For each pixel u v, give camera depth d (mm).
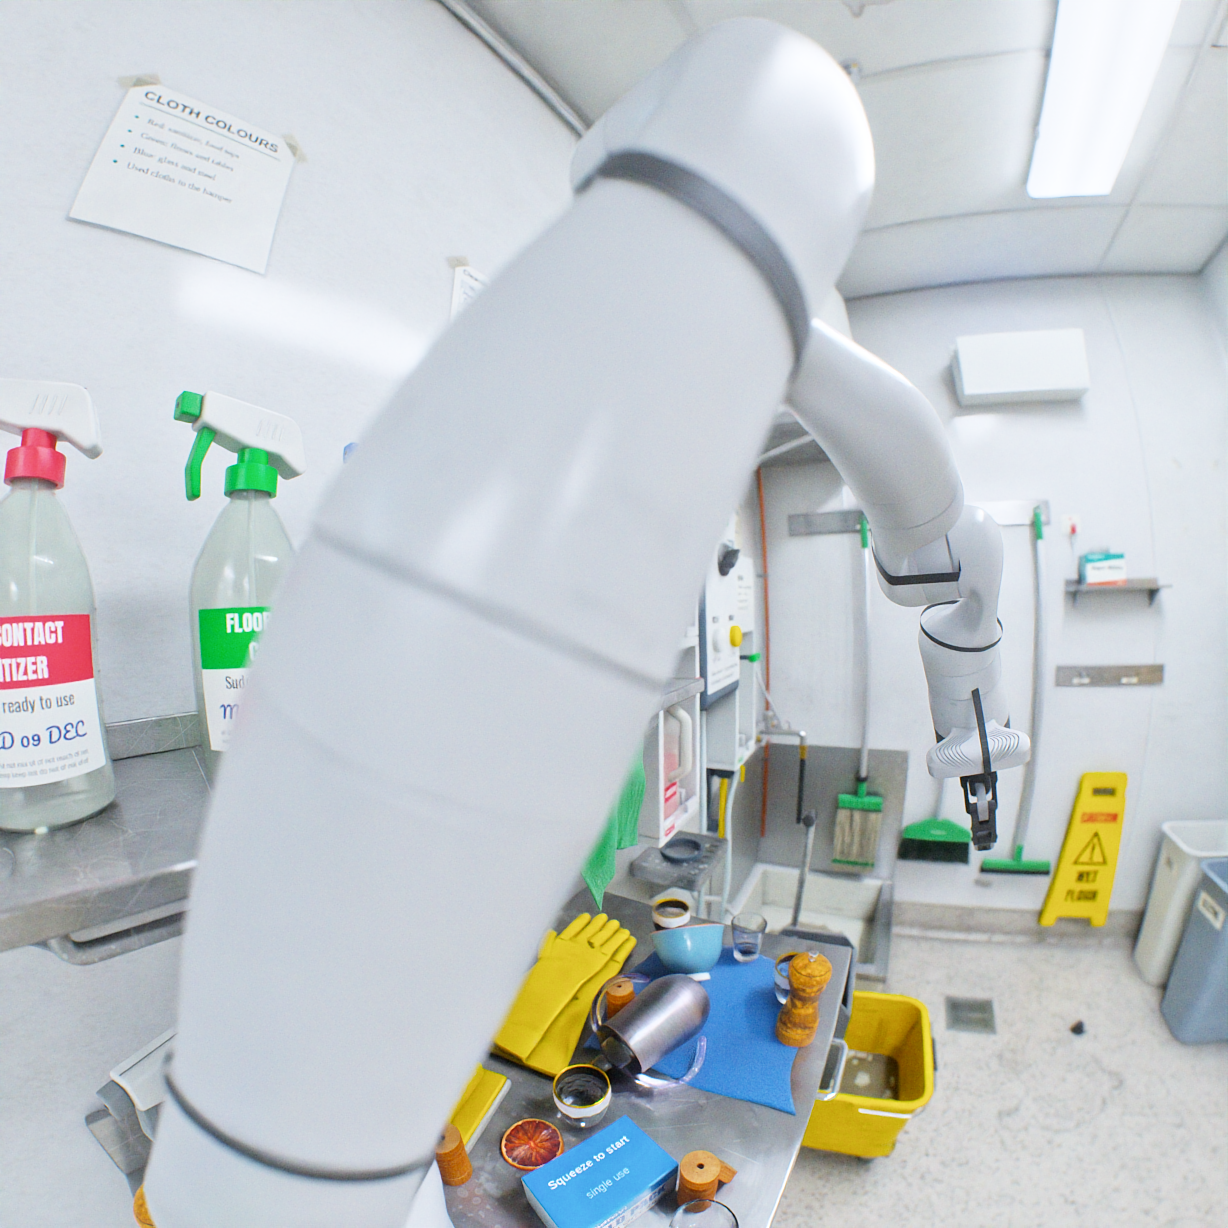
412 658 67
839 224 104
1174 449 964
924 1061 687
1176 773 994
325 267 408
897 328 1505
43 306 189
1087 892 1121
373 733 66
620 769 92
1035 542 1311
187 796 220
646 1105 345
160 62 182
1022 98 521
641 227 76
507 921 78
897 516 254
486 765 70
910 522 254
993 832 344
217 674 230
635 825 535
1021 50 404
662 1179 235
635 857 990
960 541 284
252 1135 56
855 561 1688
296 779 65
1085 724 1217
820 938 957
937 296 1397
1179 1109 372
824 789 1771
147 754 284
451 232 555
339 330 436
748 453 100
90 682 178
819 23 508
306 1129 60
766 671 1862
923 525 253
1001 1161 522
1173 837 887
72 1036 177
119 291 239
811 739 1804
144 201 230
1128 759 1113
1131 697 1116
